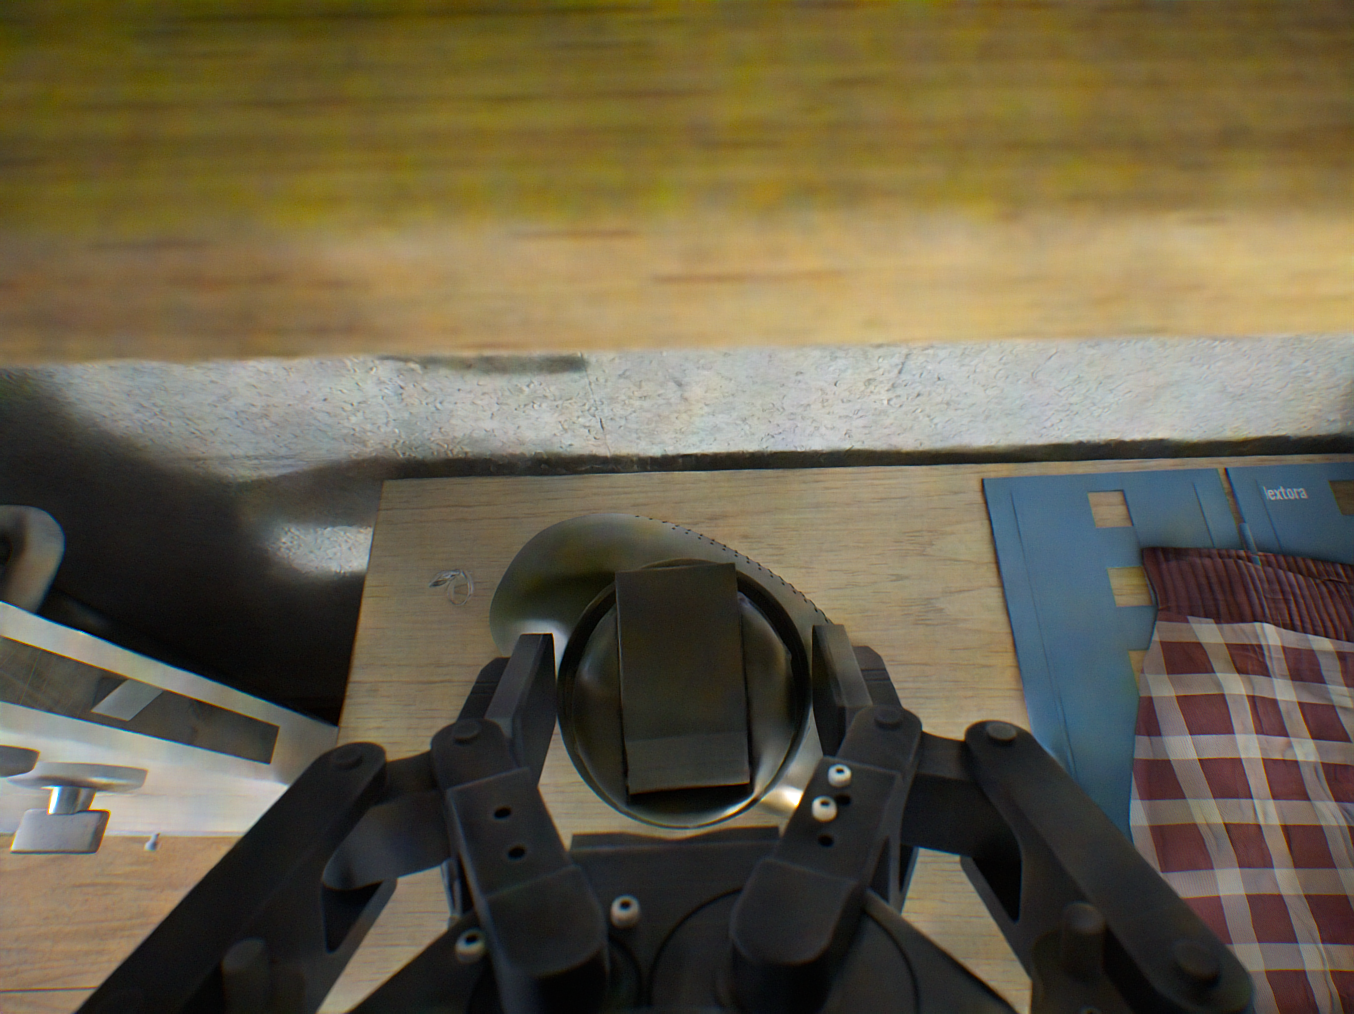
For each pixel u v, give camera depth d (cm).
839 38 7.6
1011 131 7.0
